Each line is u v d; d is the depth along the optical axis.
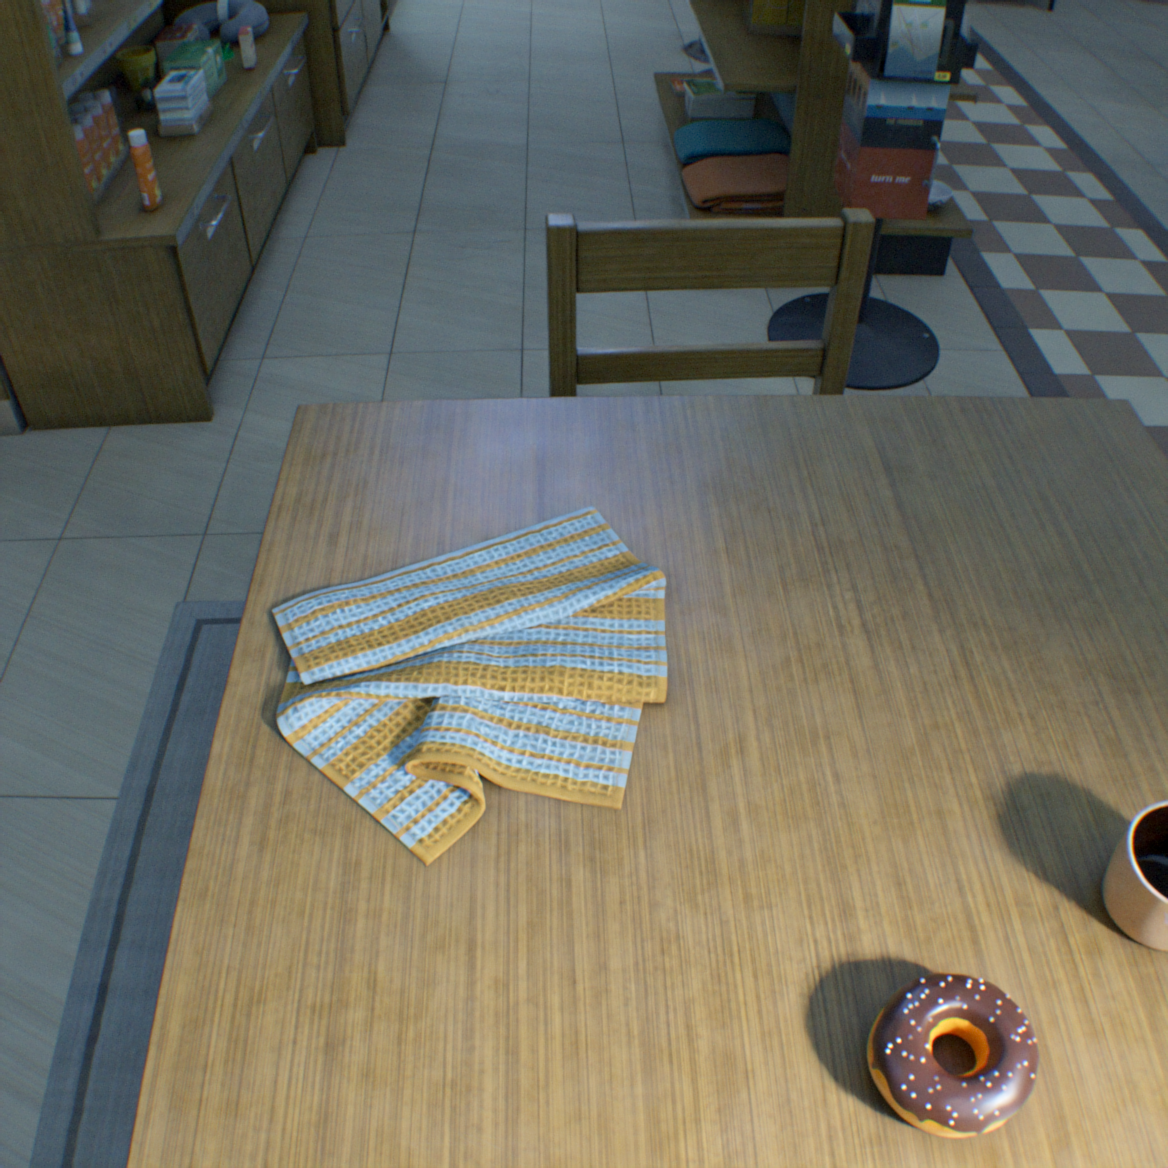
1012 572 0.932
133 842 1.593
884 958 0.681
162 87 2.320
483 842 0.746
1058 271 2.850
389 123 3.547
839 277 1.326
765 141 2.872
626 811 0.764
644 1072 0.630
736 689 0.842
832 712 0.825
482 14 4.450
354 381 2.448
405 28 4.326
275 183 2.833
